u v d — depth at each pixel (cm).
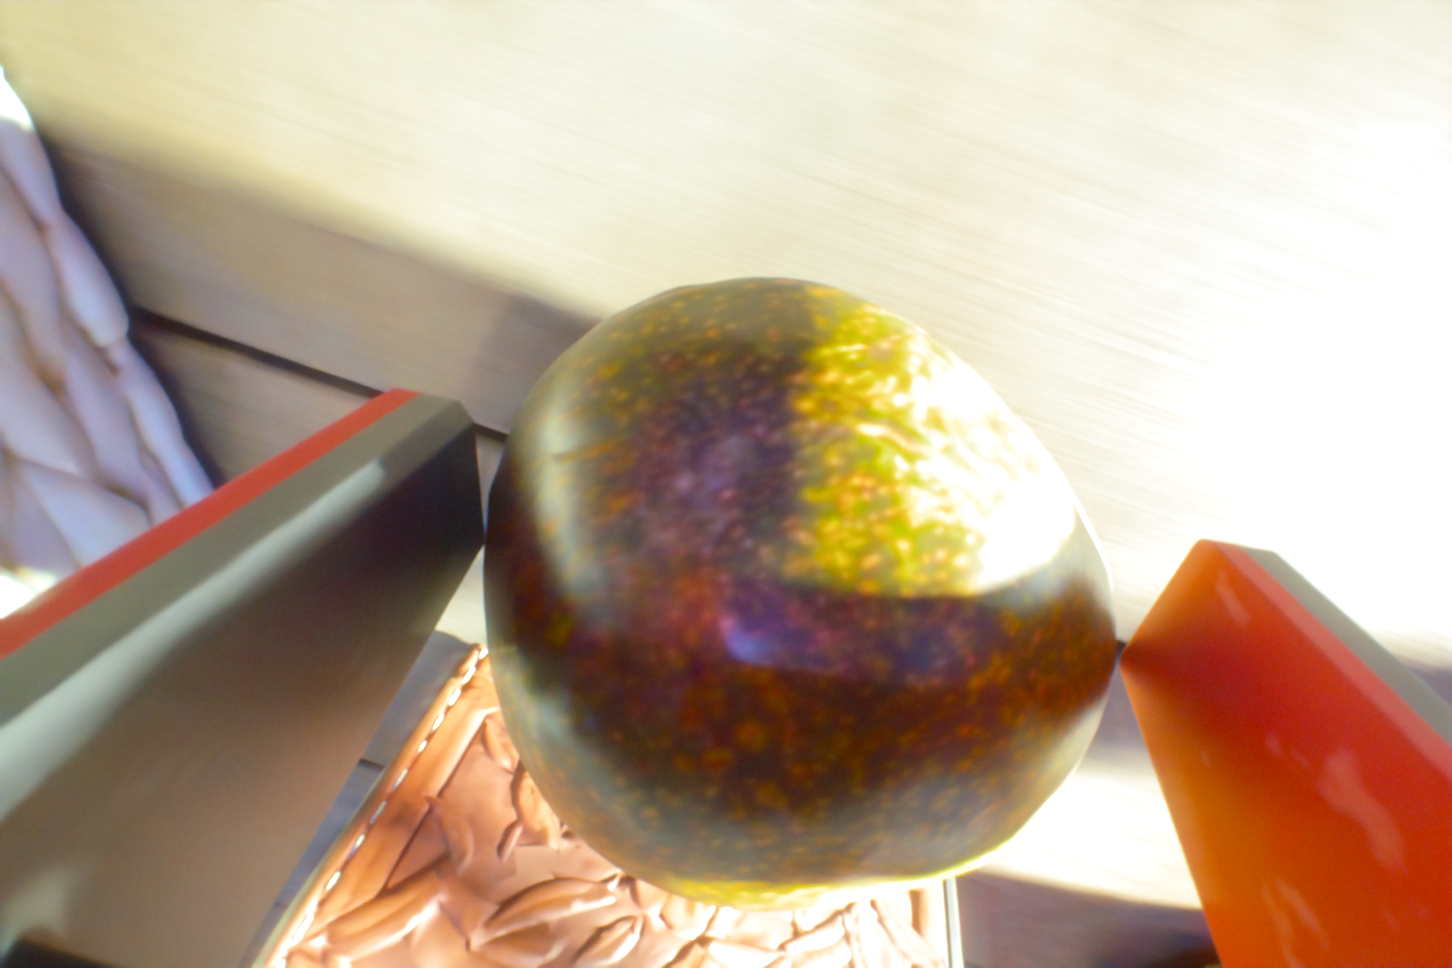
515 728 6.2
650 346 6.2
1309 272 9.5
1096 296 10.1
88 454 12.8
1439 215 8.8
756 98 9.5
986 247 10.0
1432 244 9.0
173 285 12.9
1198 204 9.3
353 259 12.0
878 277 10.5
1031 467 6.5
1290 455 10.9
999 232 9.9
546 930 12.5
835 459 5.5
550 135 10.3
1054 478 6.9
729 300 6.6
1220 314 10.0
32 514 12.2
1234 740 6.1
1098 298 10.1
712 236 10.7
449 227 11.3
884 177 9.8
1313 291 9.6
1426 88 8.2
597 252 11.1
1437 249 9.1
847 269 10.6
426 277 11.9
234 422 14.6
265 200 11.7
